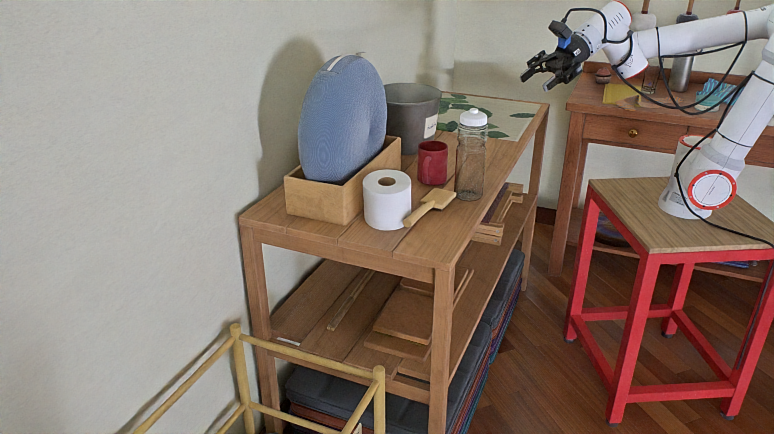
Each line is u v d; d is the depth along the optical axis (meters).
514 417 1.990
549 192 3.062
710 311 2.489
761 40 2.428
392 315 1.649
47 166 0.991
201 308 1.446
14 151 0.933
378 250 1.353
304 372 1.852
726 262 2.483
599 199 1.956
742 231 1.721
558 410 2.017
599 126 2.355
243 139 1.477
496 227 2.033
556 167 2.991
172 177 1.270
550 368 2.193
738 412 1.963
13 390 1.009
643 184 1.995
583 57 1.528
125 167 1.146
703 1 2.449
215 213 1.428
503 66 2.879
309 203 1.449
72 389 1.126
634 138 2.323
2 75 0.894
